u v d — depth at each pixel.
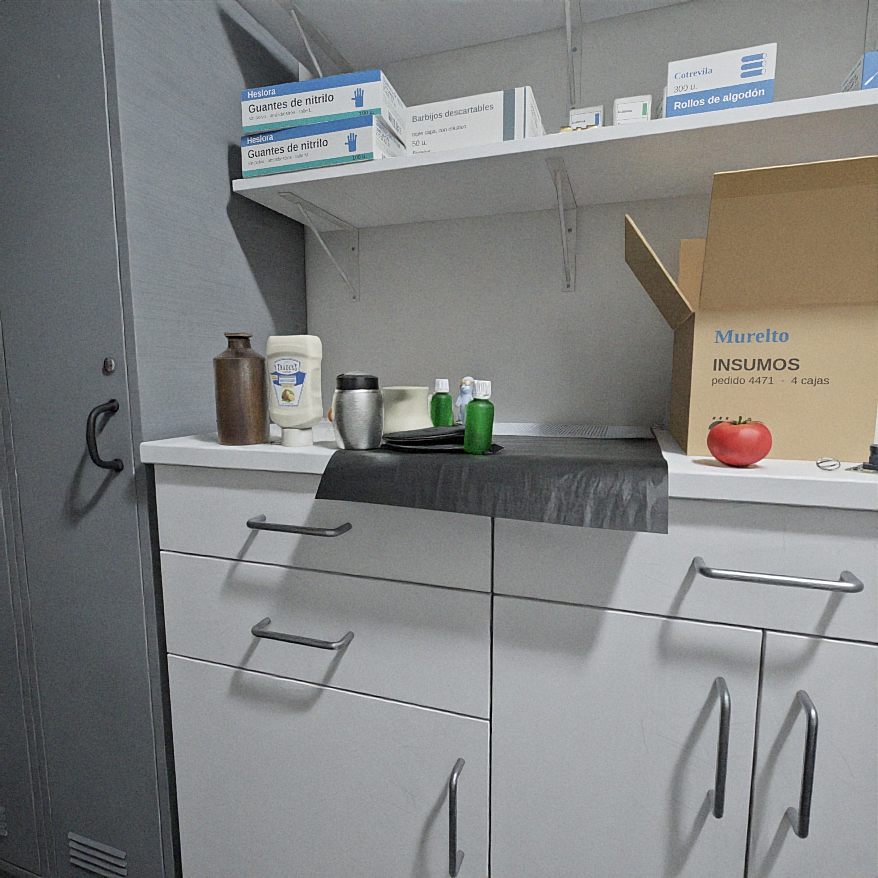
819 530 0.514
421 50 1.034
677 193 0.924
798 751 0.543
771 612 0.536
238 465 0.710
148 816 0.886
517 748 0.642
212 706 0.792
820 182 0.509
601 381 1.019
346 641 0.679
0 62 0.795
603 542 0.581
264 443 0.752
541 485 0.560
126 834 0.909
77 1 0.737
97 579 0.858
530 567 0.610
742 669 0.551
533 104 0.791
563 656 0.610
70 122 0.766
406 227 1.107
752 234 0.549
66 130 0.770
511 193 0.922
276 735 0.759
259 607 0.742
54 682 0.922
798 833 0.518
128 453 0.805
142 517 0.811
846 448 0.578
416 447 0.644
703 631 0.559
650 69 0.932
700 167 0.808
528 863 0.656
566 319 1.026
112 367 0.790
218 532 0.750
